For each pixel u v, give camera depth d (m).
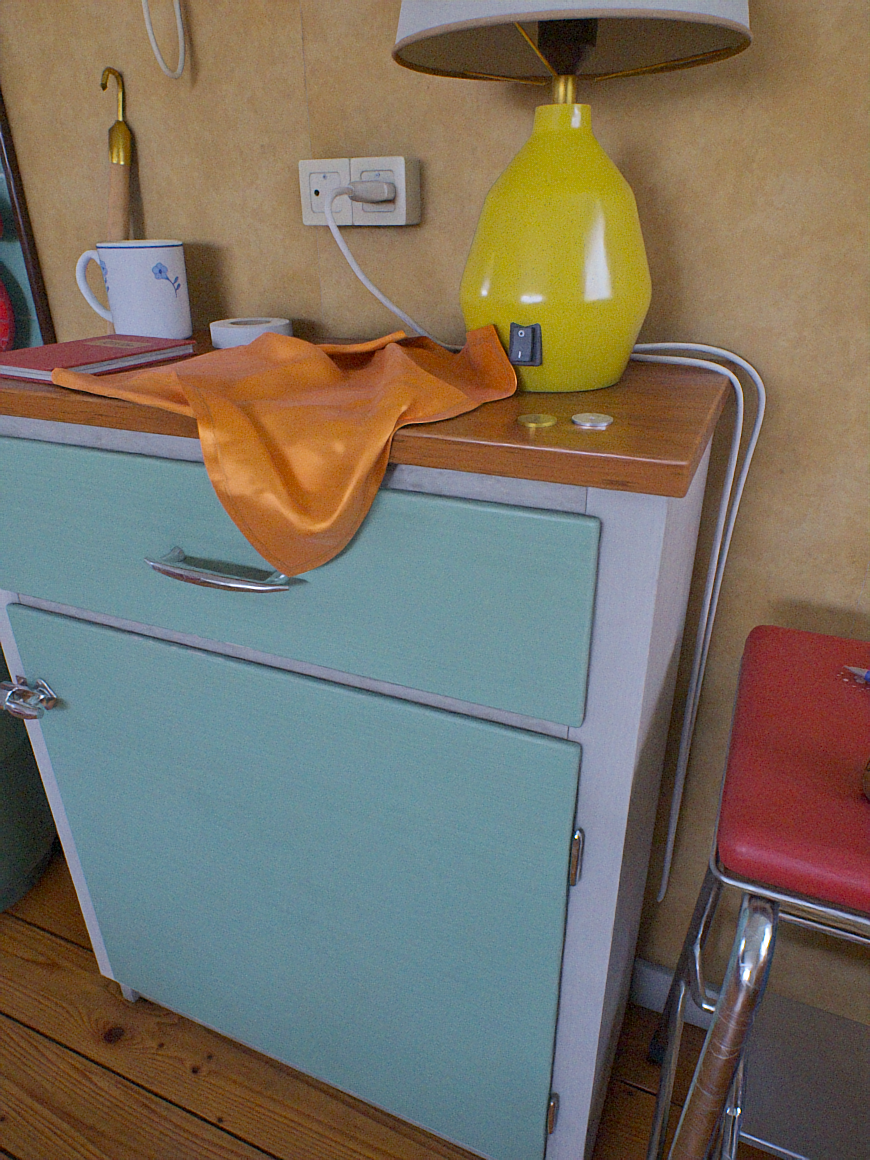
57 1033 0.952
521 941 0.597
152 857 0.767
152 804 0.728
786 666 0.563
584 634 0.463
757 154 0.574
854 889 0.396
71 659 0.685
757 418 0.631
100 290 0.873
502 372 0.531
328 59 0.670
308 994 0.754
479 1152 0.819
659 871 0.890
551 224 0.483
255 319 0.756
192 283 0.820
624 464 0.405
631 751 0.495
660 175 0.604
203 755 0.664
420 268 0.713
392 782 0.583
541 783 0.524
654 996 0.957
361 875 0.644
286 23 0.672
